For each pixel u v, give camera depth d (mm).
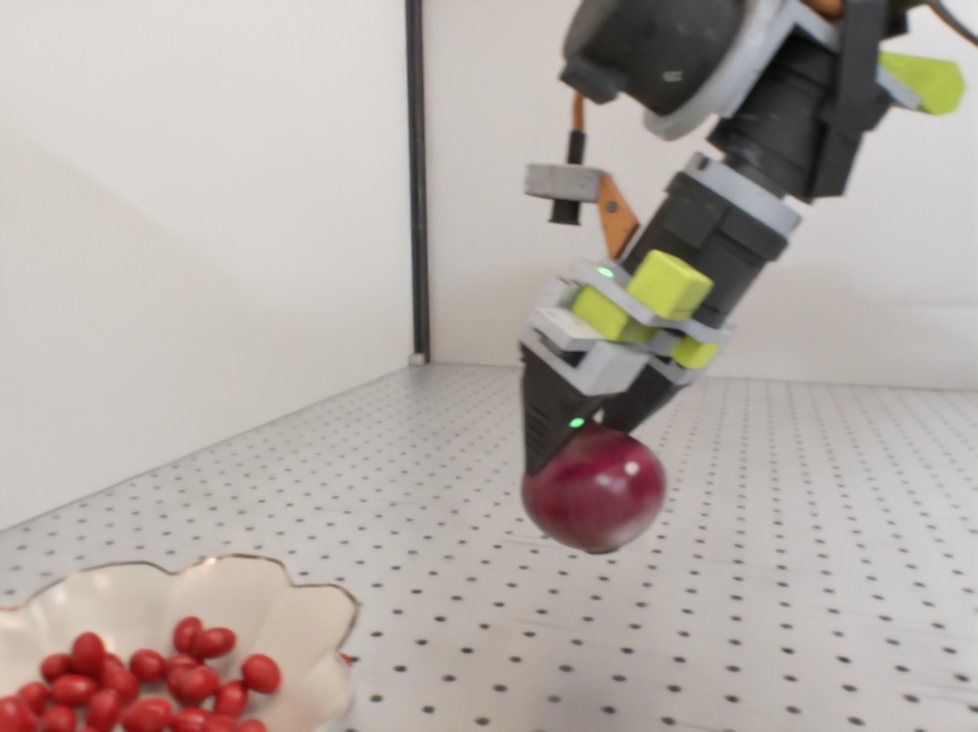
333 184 942
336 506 585
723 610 423
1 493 540
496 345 1167
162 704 287
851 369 1010
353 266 1000
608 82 304
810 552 496
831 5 291
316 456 714
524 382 330
